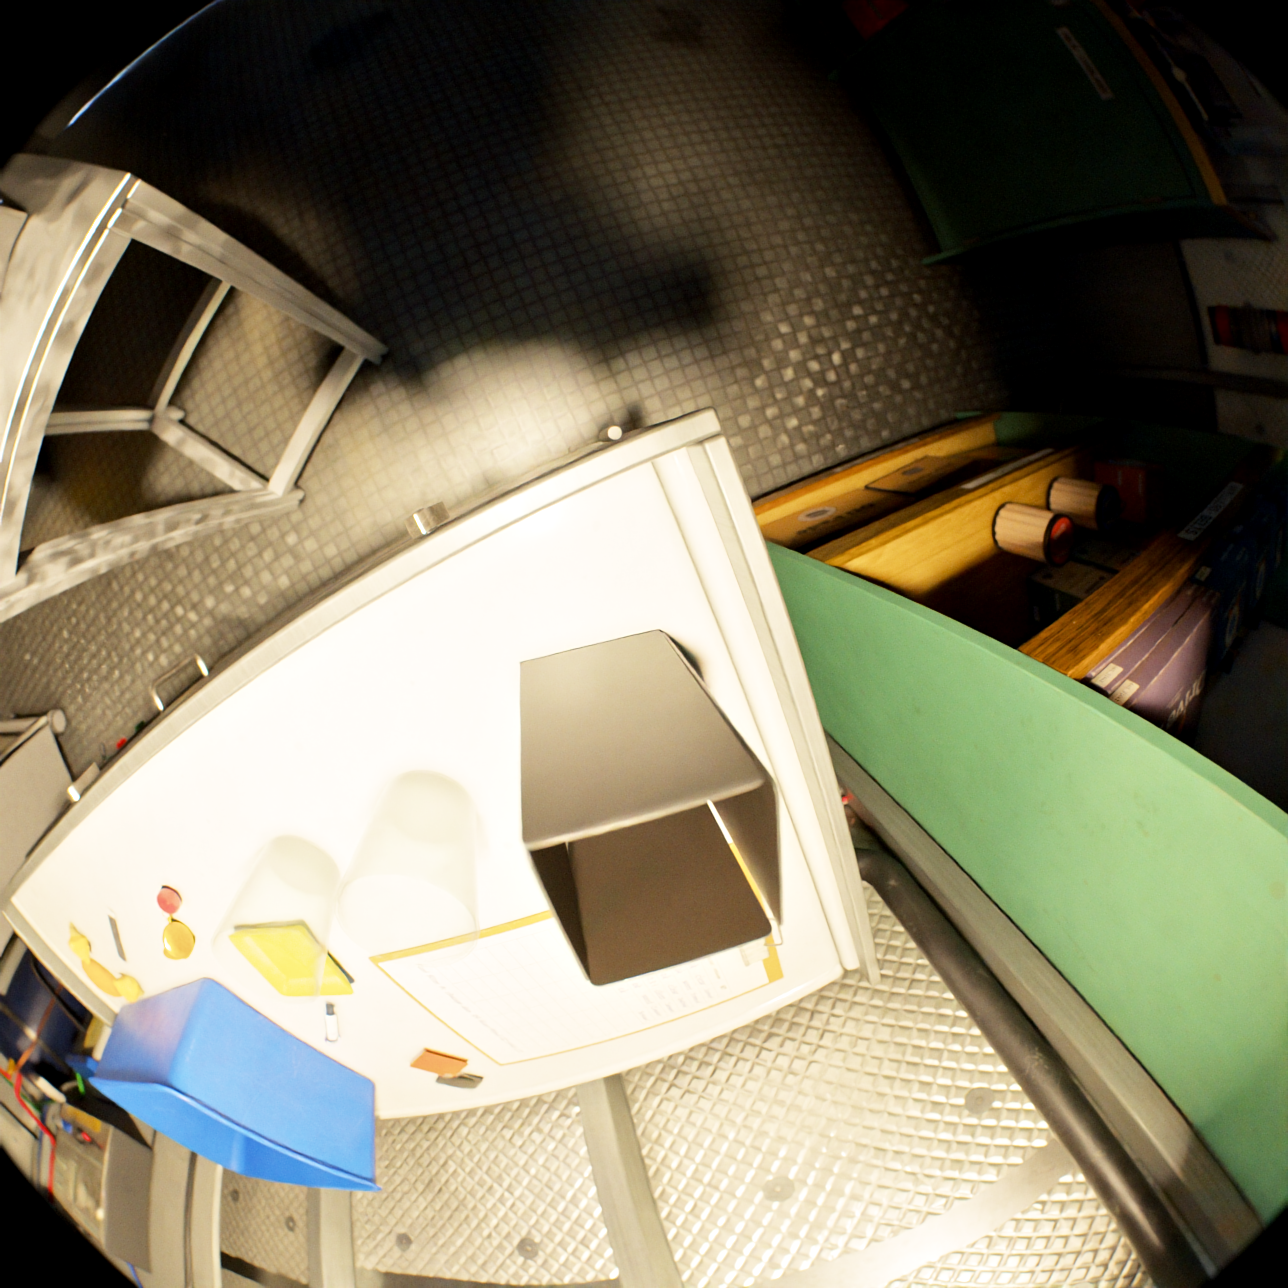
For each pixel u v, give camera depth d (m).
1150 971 0.226
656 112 0.720
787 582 0.721
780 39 0.636
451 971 0.343
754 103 0.740
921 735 0.523
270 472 0.838
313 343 0.766
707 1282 0.235
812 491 0.978
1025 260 1.030
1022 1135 0.265
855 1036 0.459
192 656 0.509
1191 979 0.178
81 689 0.800
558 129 0.699
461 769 0.286
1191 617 0.303
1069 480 0.675
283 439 0.823
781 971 0.444
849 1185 0.302
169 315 0.597
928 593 0.716
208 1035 0.242
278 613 0.948
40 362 0.109
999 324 1.099
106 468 0.665
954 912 0.508
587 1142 0.394
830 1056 0.448
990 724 0.384
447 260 0.781
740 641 0.303
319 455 0.861
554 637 0.273
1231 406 0.676
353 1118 0.323
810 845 0.386
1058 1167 0.209
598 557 0.263
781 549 0.711
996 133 0.510
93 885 0.231
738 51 0.652
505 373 0.909
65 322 0.112
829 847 0.371
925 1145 0.310
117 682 0.844
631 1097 0.481
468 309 0.837
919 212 0.902
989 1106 0.315
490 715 0.279
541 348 0.907
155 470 0.729
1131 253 0.707
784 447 1.106
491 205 0.751
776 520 1.010
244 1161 0.275
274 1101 0.255
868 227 0.930
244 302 0.668
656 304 0.924
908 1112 0.351
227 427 0.766
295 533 0.902
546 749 0.186
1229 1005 0.134
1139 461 0.668
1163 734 0.210
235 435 0.780
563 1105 0.485
